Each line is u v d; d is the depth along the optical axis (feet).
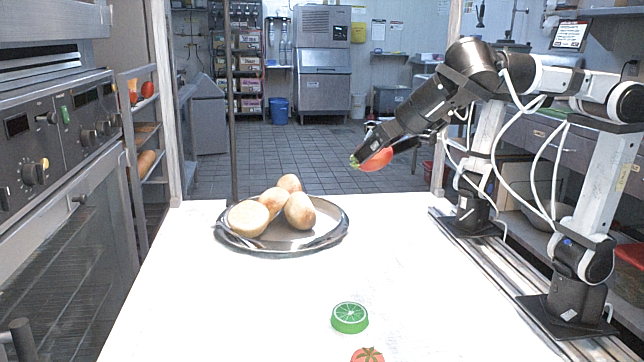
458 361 2.356
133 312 2.713
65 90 2.985
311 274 3.186
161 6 3.782
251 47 19.272
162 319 2.649
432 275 3.211
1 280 2.132
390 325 2.642
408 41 21.804
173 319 2.652
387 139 2.020
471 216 3.654
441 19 21.706
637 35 7.539
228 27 3.873
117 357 2.333
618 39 7.943
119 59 5.968
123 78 4.303
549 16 9.415
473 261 3.365
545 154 6.448
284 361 2.333
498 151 9.696
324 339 2.509
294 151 15.384
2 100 2.230
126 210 4.297
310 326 2.618
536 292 2.990
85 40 3.809
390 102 21.072
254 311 2.748
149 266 3.249
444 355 2.399
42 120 2.575
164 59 3.934
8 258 2.202
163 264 3.282
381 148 2.167
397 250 3.575
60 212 2.825
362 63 21.791
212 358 2.341
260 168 13.384
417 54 21.528
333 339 2.510
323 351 2.413
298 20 18.742
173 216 4.136
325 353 2.398
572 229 2.443
